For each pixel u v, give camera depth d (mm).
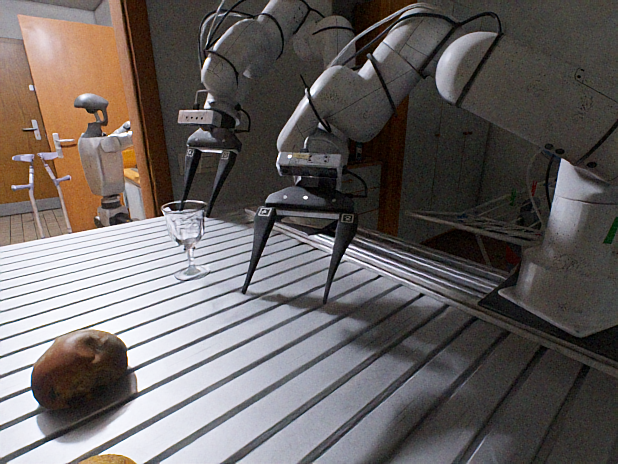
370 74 479
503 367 444
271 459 326
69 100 2985
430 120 2755
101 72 3078
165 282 667
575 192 446
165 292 630
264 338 501
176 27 1145
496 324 528
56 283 664
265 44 679
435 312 570
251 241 881
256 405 386
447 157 3084
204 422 365
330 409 381
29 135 4172
